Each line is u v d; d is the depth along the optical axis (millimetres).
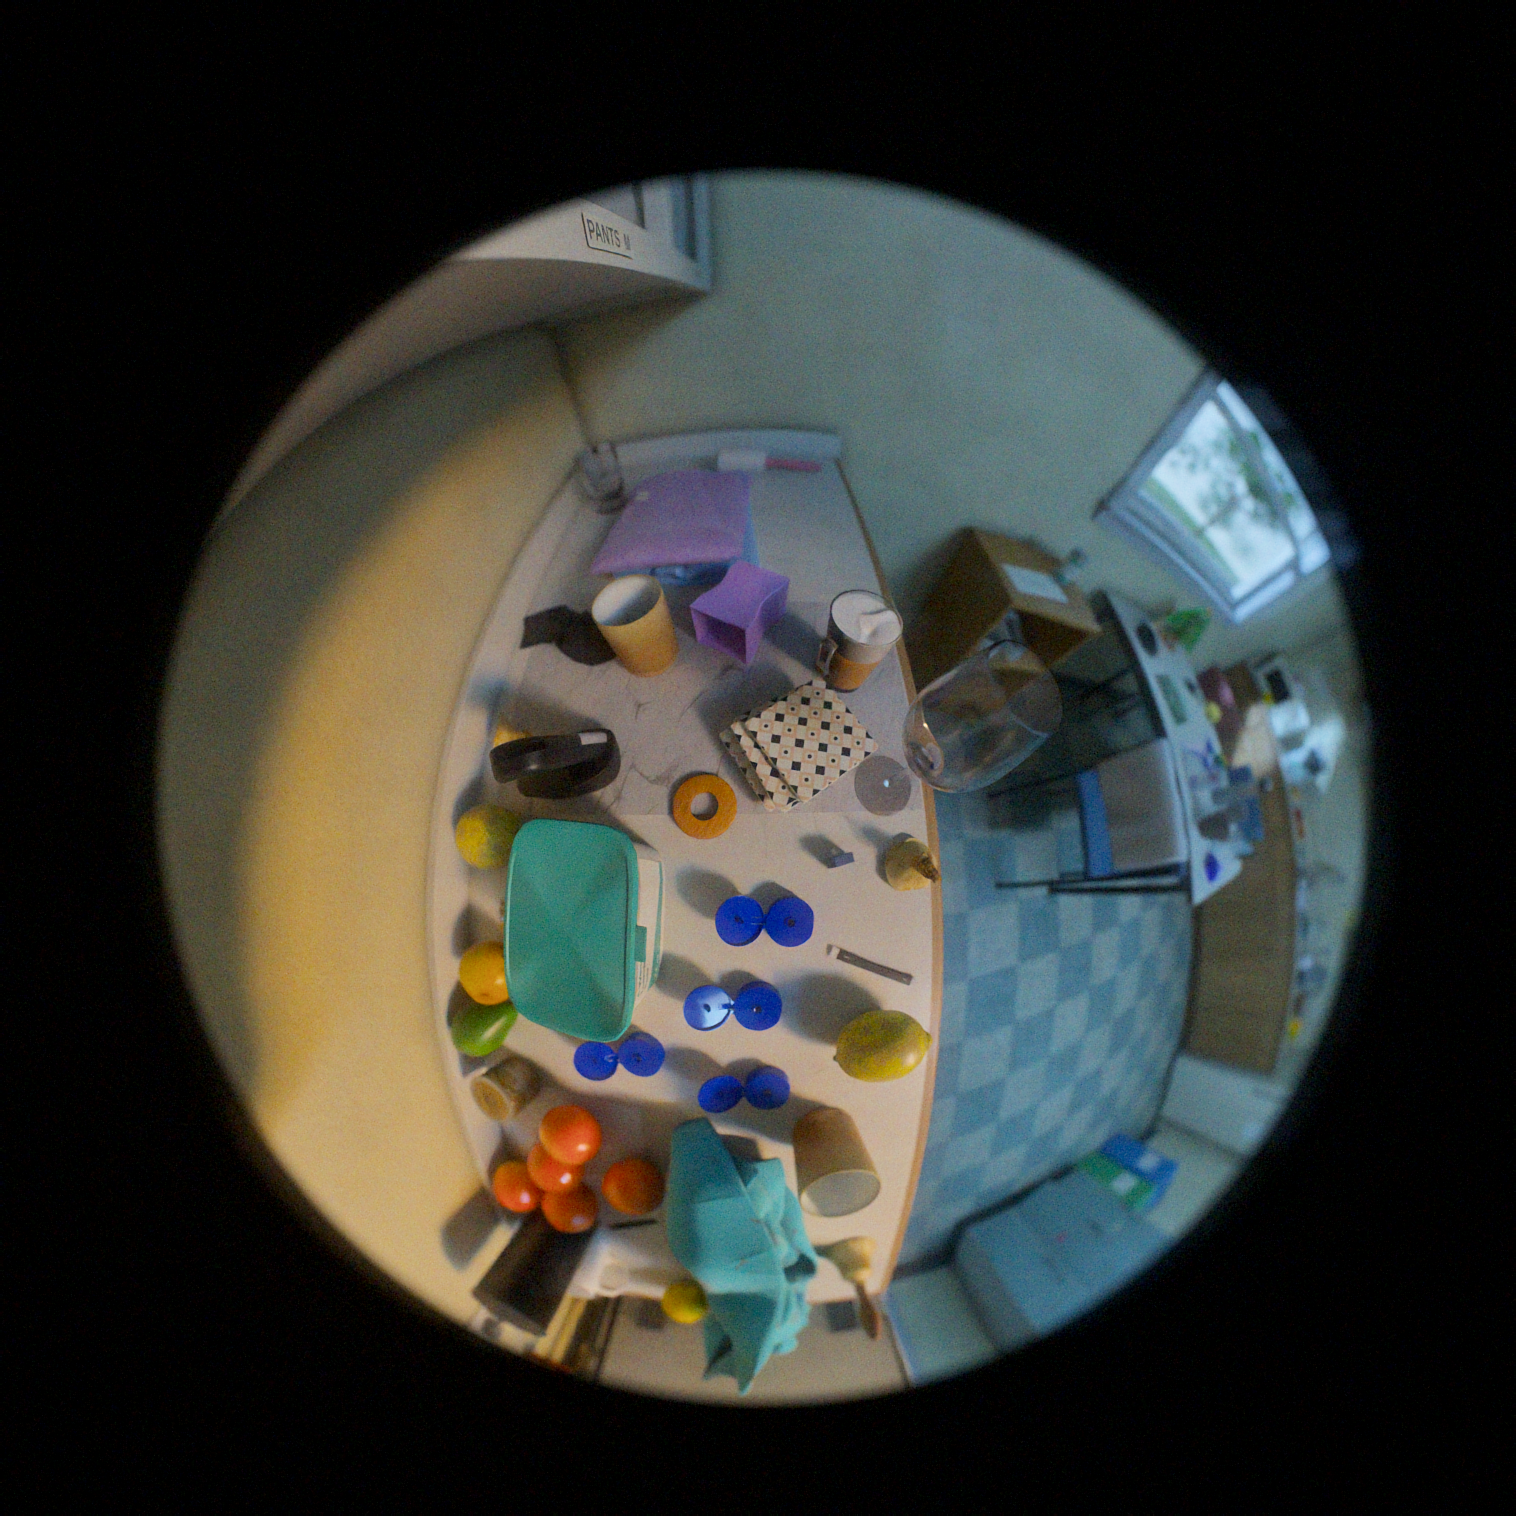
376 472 97
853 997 300
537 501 381
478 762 344
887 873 324
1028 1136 838
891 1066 217
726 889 326
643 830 338
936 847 340
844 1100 268
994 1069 978
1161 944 1074
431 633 251
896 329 233
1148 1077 815
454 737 298
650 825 340
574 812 339
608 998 200
